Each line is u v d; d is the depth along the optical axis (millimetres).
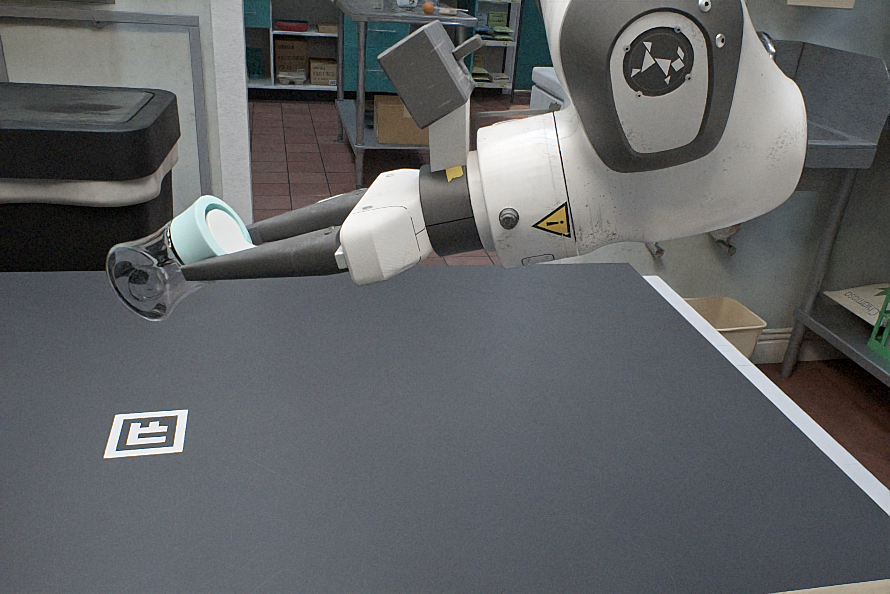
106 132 1085
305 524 660
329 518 669
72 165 1096
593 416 846
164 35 1682
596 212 410
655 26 334
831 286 2458
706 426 844
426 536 658
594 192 405
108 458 721
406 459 752
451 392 869
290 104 5659
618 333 1035
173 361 886
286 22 5672
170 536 636
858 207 2337
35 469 699
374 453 757
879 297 2242
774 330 2479
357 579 608
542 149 409
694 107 354
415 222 425
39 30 1623
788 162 390
